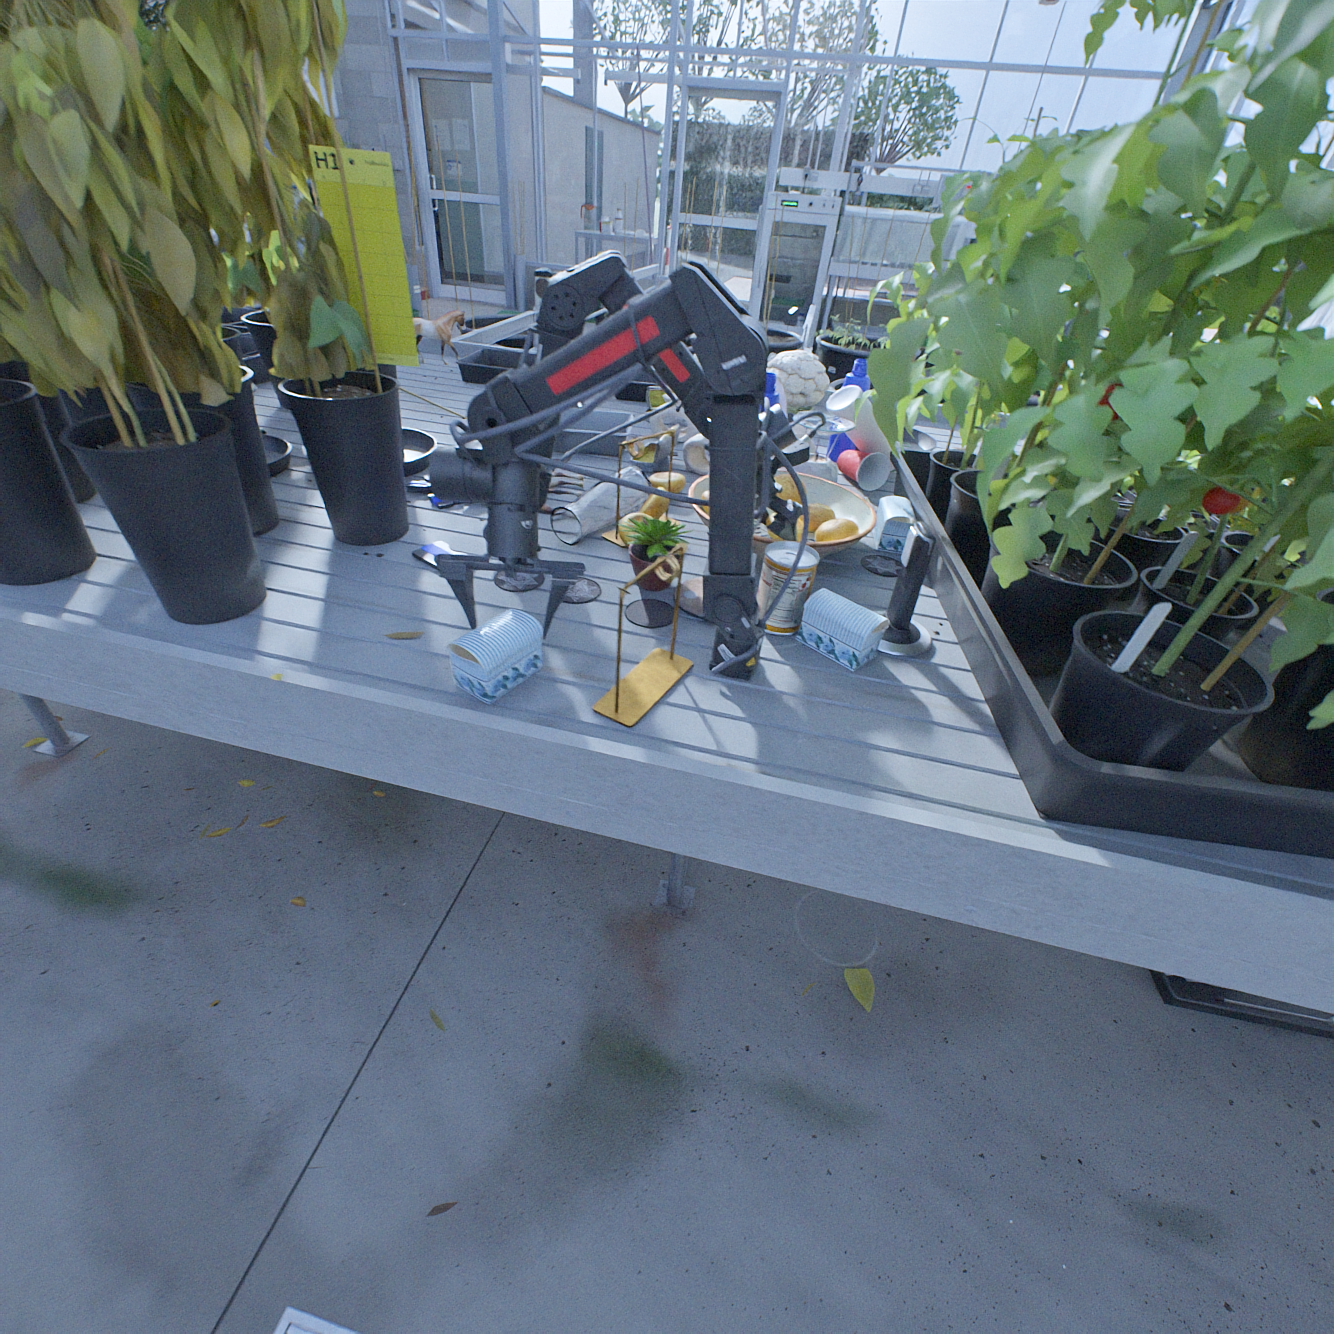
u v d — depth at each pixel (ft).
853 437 4.476
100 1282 2.825
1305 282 1.688
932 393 2.517
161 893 4.313
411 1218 3.072
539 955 4.157
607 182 42.049
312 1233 3.004
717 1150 3.379
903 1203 3.255
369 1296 2.850
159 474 2.257
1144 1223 3.260
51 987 3.788
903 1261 3.075
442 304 23.996
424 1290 2.878
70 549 2.849
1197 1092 3.778
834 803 1.927
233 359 2.401
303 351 2.645
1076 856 1.831
